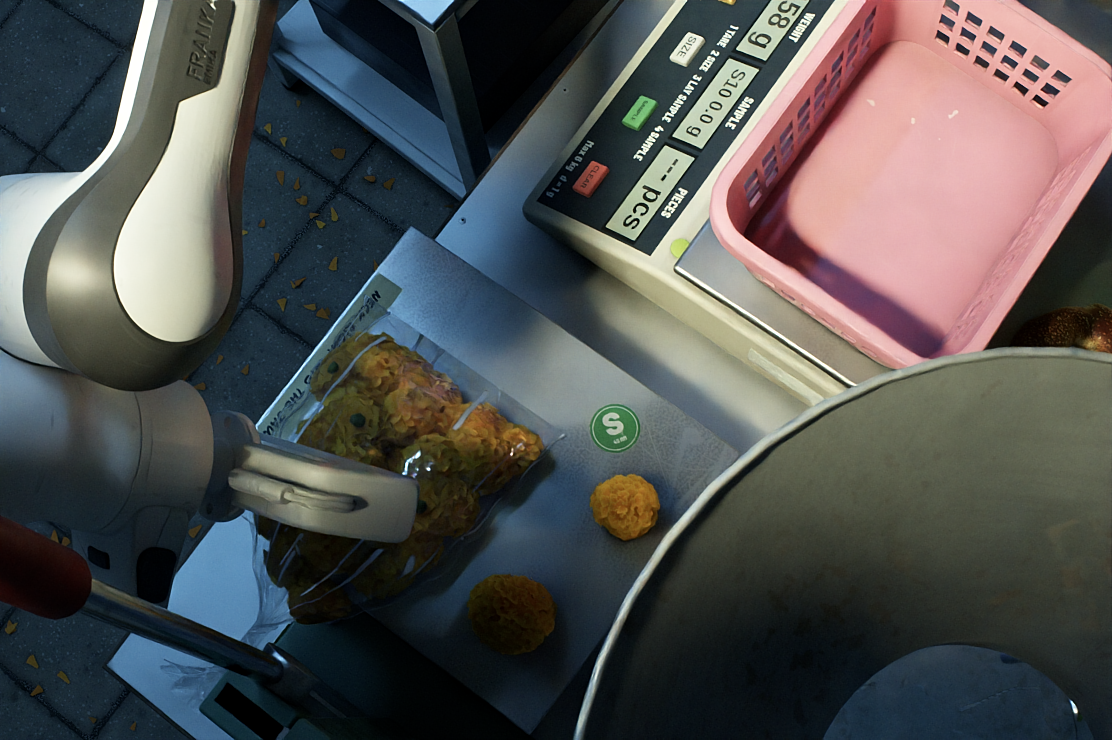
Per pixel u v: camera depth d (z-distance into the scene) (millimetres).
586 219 1003
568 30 1754
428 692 1021
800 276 836
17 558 509
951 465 513
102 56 2070
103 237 610
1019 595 552
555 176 1029
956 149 916
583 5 1732
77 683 1930
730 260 936
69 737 1921
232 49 651
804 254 923
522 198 1077
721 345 1008
